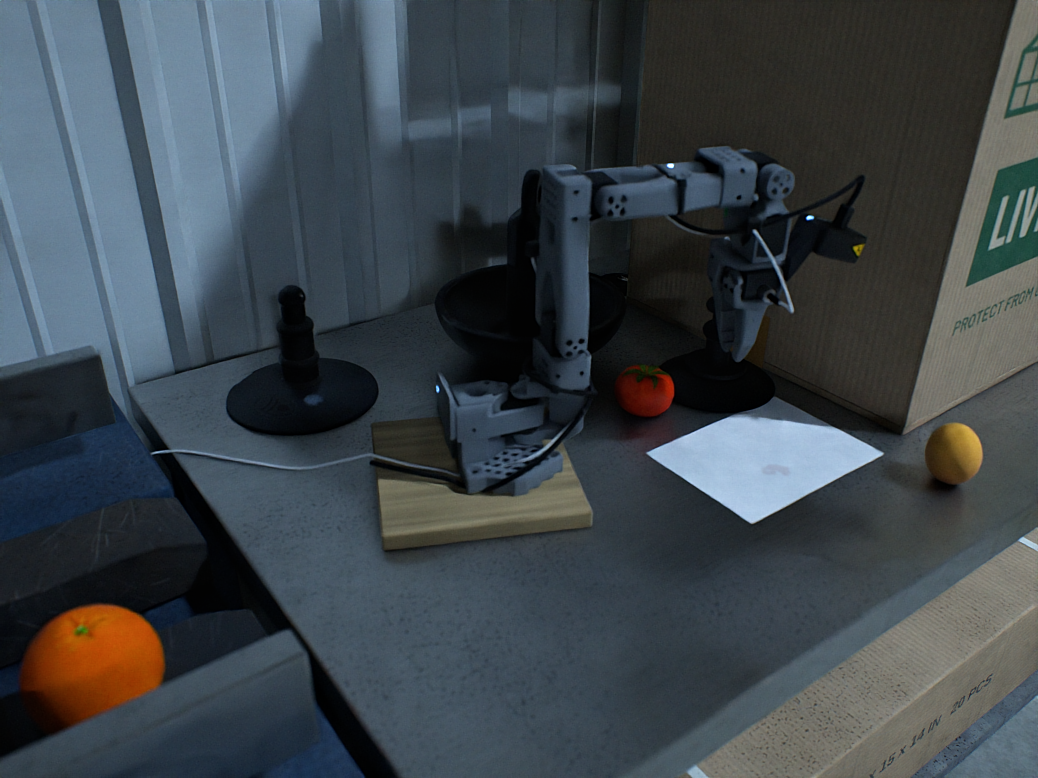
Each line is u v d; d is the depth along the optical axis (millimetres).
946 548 714
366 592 666
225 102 988
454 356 991
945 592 1075
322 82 1044
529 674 599
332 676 597
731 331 808
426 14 1086
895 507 760
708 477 795
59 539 714
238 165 1025
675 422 875
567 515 722
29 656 522
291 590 667
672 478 794
